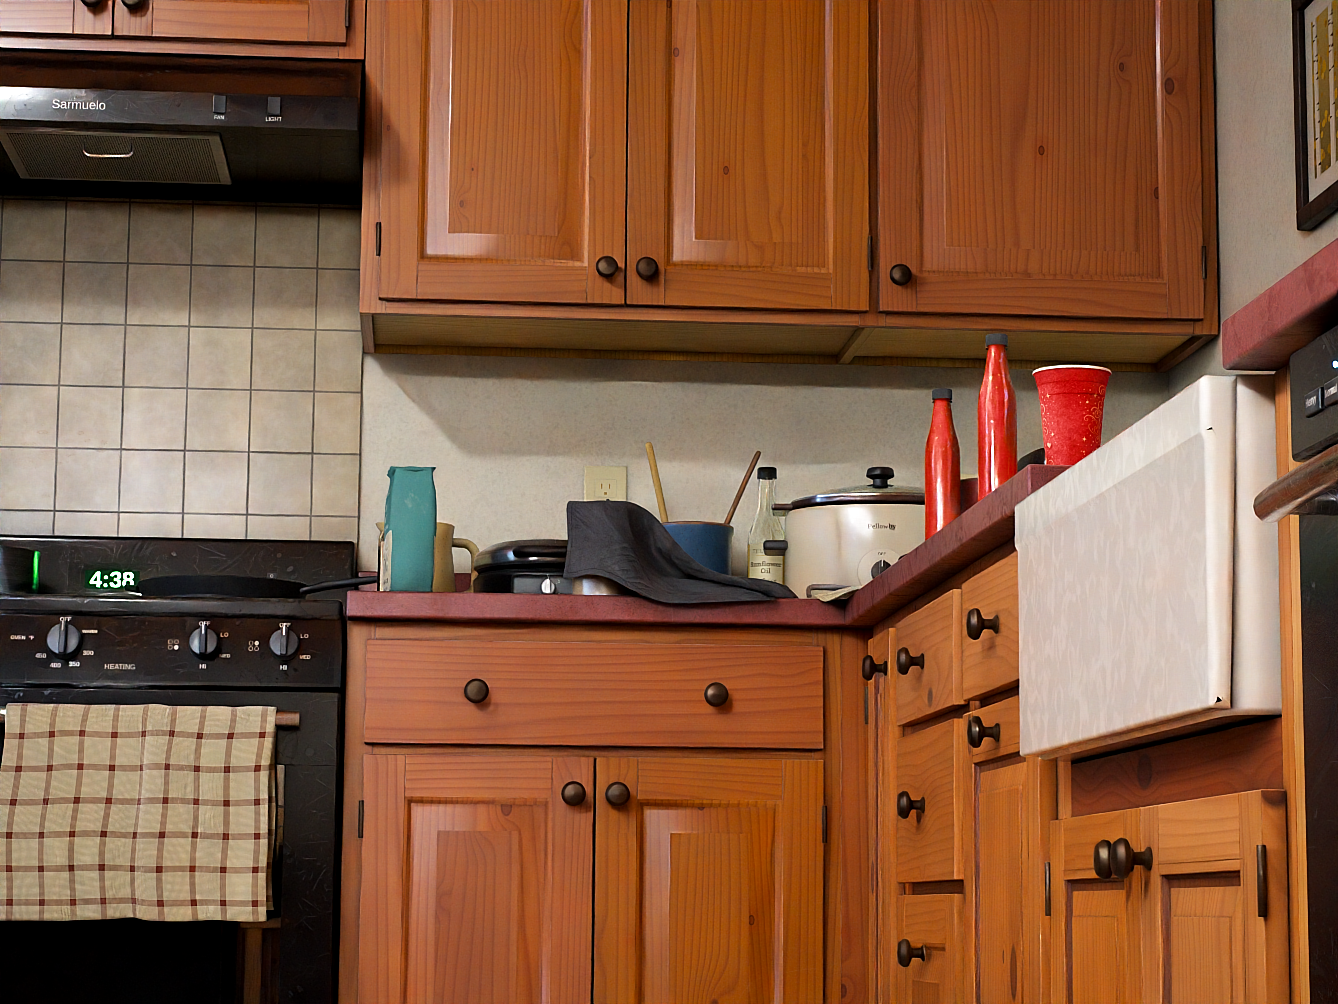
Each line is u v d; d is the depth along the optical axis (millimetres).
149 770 3834
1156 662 2263
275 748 3925
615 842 3981
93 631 3948
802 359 4730
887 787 3757
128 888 3829
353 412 4652
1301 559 1985
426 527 4053
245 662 3952
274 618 3975
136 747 3853
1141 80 4501
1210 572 2120
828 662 4062
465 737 3984
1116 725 2389
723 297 4391
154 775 3831
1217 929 2191
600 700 4007
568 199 4397
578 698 4005
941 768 3369
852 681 4061
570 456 4681
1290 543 2093
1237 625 2122
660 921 3975
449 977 3937
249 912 3827
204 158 4459
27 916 3807
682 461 4696
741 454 4706
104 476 4603
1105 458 2434
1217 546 2121
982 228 4443
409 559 4043
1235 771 2221
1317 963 1932
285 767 3922
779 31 4460
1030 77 4484
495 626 4029
